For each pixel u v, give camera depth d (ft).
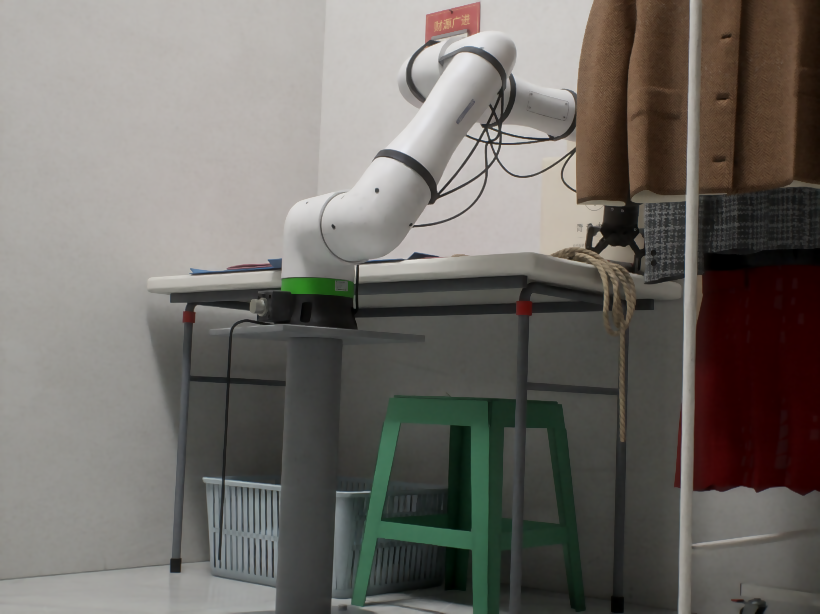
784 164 6.333
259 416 11.084
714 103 6.583
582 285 8.145
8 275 9.170
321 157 11.737
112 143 9.922
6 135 9.186
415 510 10.020
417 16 11.066
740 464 7.647
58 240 9.511
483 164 10.406
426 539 8.231
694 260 6.162
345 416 11.222
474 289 7.911
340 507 8.766
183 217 10.467
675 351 9.042
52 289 9.459
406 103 11.061
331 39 11.789
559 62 9.973
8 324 9.160
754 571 8.486
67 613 7.788
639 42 6.834
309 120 11.672
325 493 7.058
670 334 9.081
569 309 9.352
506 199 10.210
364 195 6.667
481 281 7.870
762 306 7.592
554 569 9.574
